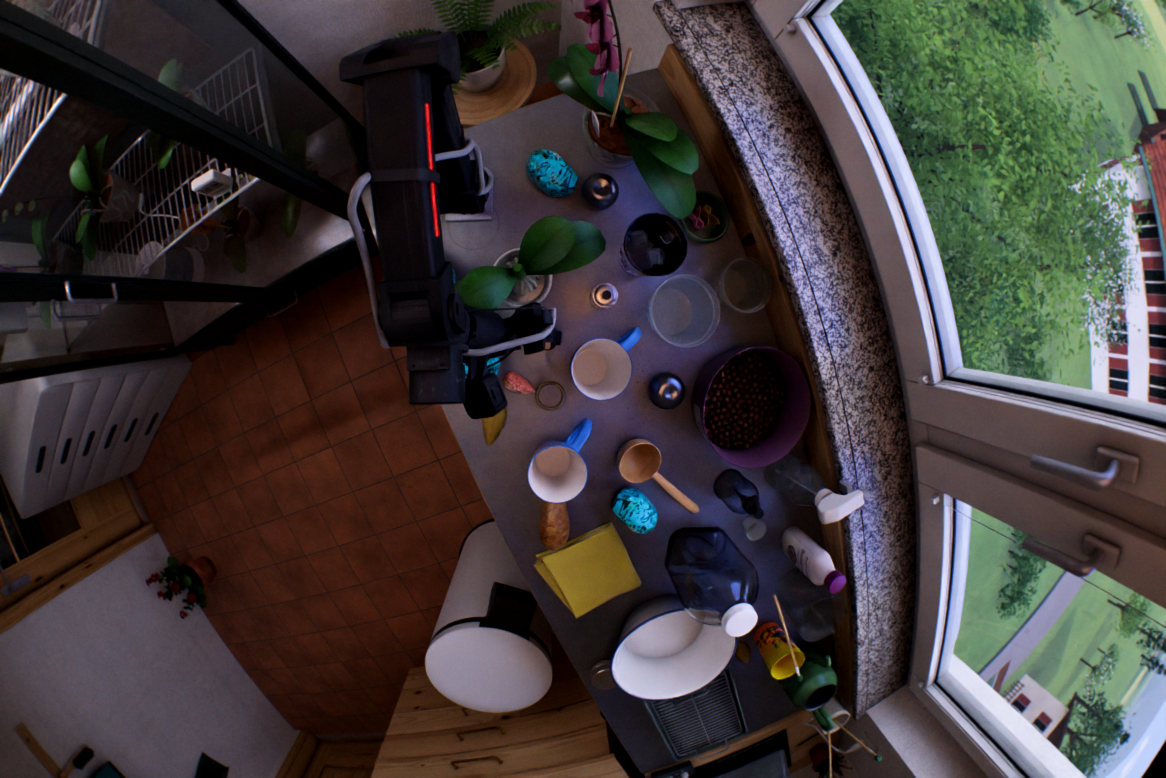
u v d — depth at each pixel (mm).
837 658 838
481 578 1252
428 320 400
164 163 579
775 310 723
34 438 766
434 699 1422
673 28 566
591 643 826
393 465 1659
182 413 1624
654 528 799
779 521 805
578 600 790
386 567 1706
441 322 437
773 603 827
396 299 398
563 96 715
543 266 618
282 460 1652
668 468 787
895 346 617
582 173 731
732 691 847
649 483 790
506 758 1043
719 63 573
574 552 778
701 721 832
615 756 933
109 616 1116
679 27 566
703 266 751
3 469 755
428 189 355
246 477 1659
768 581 820
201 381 1611
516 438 777
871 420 637
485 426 766
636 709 853
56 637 751
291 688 1794
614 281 752
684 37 568
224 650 1733
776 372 751
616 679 724
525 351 563
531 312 544
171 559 1453
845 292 614
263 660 1773
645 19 677
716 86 578
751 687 856
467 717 1281
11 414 734
